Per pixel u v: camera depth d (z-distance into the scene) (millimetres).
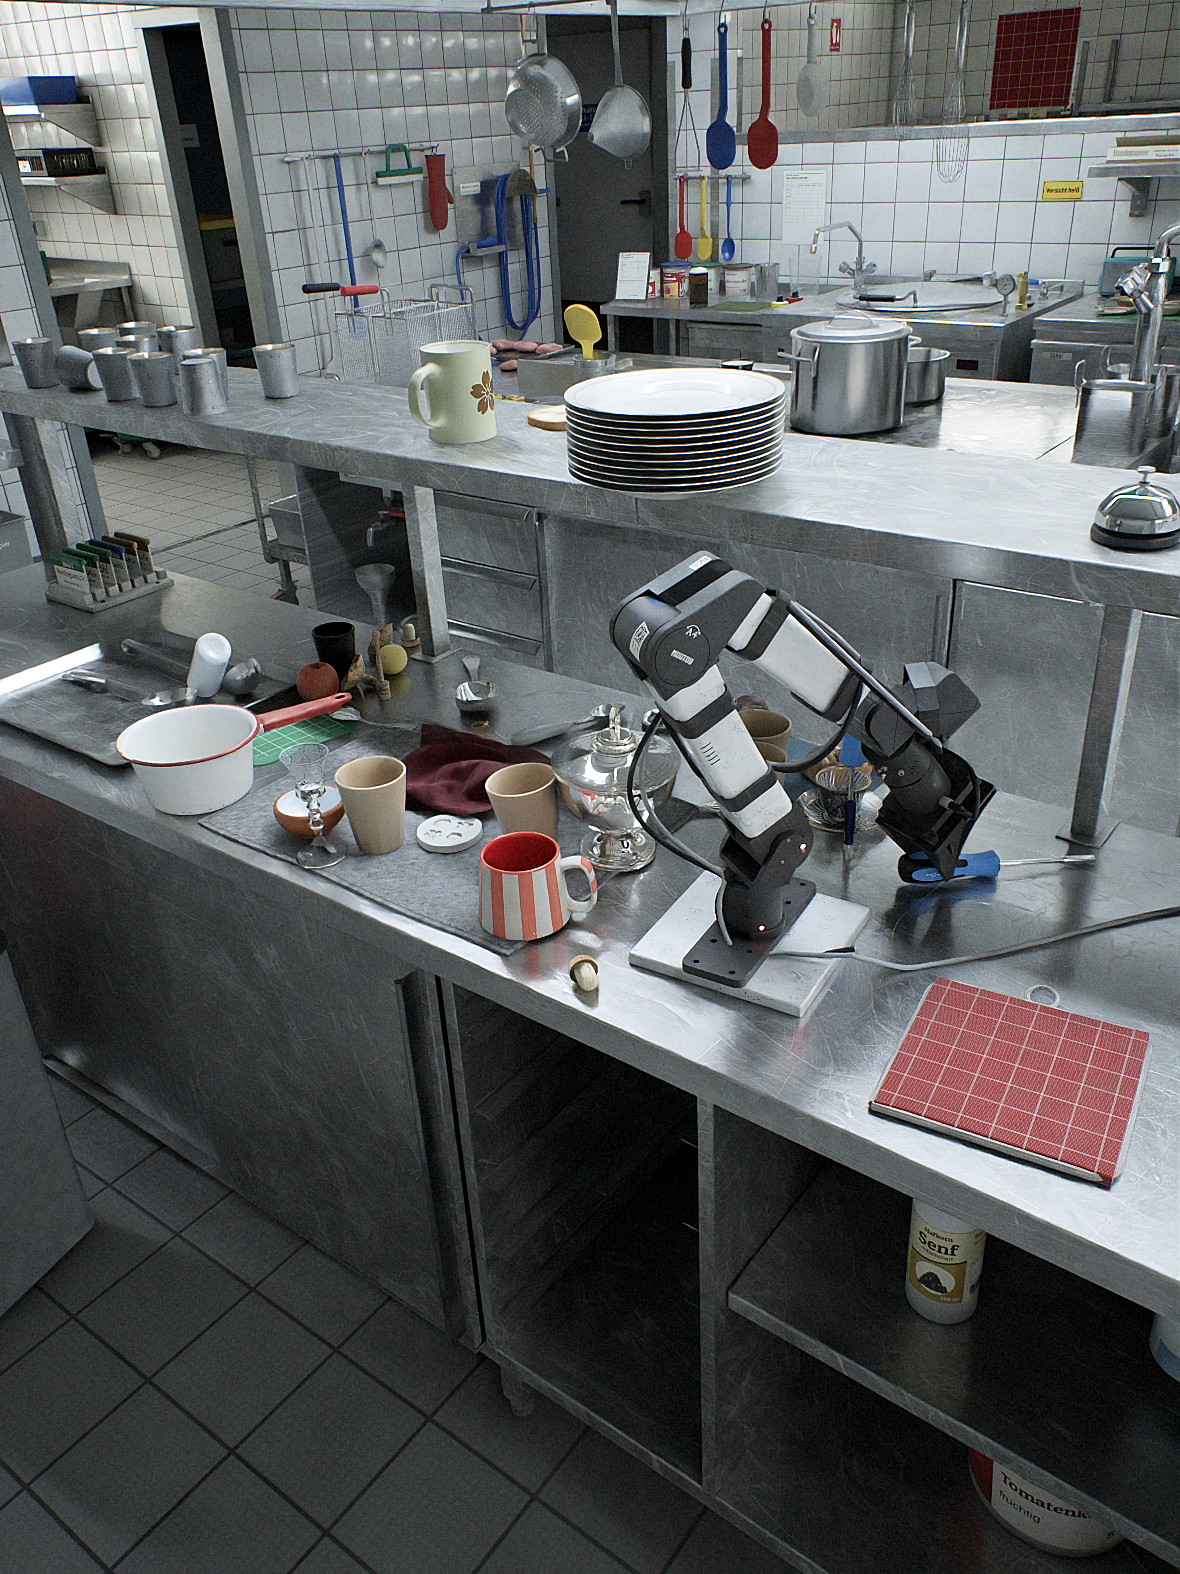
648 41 7986
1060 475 1483
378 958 1493
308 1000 1638
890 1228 1480
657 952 1311
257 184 5560
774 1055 1185
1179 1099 1112
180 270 6964
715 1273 1378
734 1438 1561
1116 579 1210
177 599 2395
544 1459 1805
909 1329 1361
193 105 9112
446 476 1693
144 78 6516
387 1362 1955
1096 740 1437
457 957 1347
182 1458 1837
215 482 6708
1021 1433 1254
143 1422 1890
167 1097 2104
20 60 7057
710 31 5669
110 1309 2070
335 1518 1748
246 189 5515
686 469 1408
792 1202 1517
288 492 6173
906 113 9697
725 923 1319
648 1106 1899
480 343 1782
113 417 2103
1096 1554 1483
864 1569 1481
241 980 1729
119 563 2413
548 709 1884
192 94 9086
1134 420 2756
